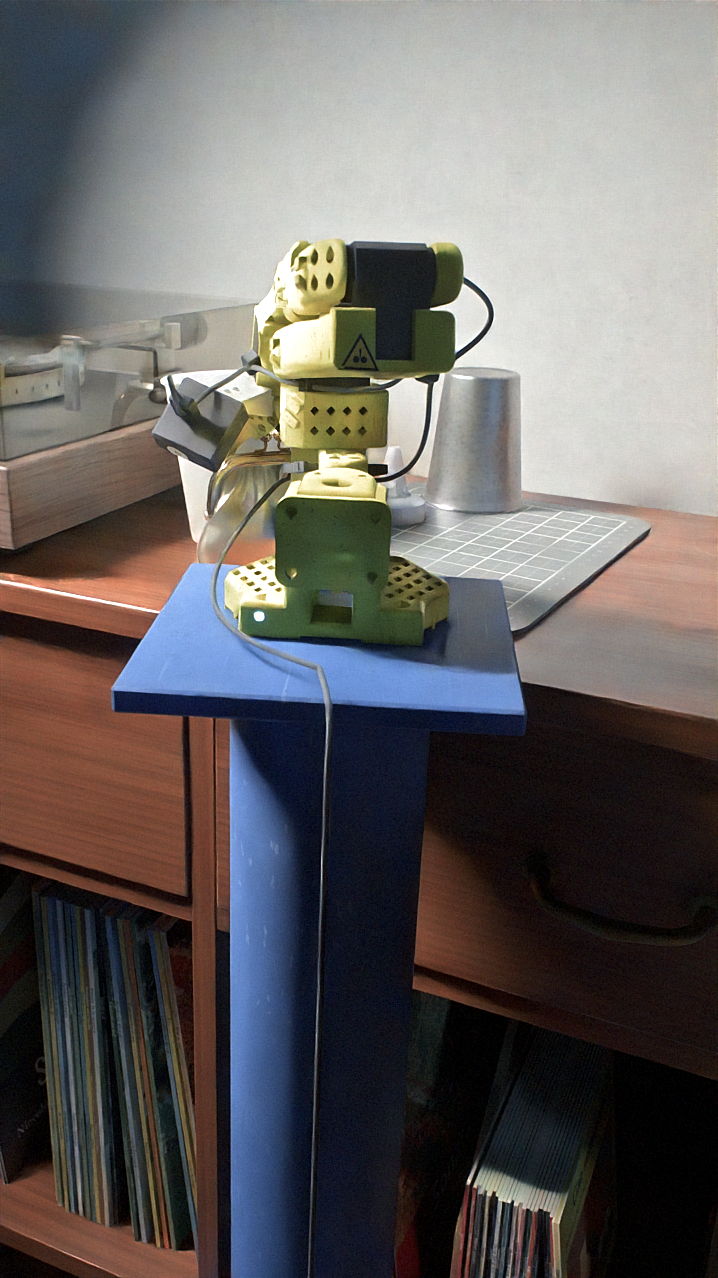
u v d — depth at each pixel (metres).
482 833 0.639
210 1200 0.836
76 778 0.747
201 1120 0.811
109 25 1.043
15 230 1.152
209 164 1.049
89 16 1.047
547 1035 0.922
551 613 0.691
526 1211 0.765
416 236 0.996
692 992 0.620
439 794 0.642
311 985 0.569
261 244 1.054
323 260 0.451
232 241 1.065
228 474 0.698
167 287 1.106
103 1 1.038
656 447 0.975
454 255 0.451
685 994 0.622
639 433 0.976
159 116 1.053
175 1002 0.835
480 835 0.640
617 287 0.945
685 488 0.976
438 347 0.450
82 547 0.777
